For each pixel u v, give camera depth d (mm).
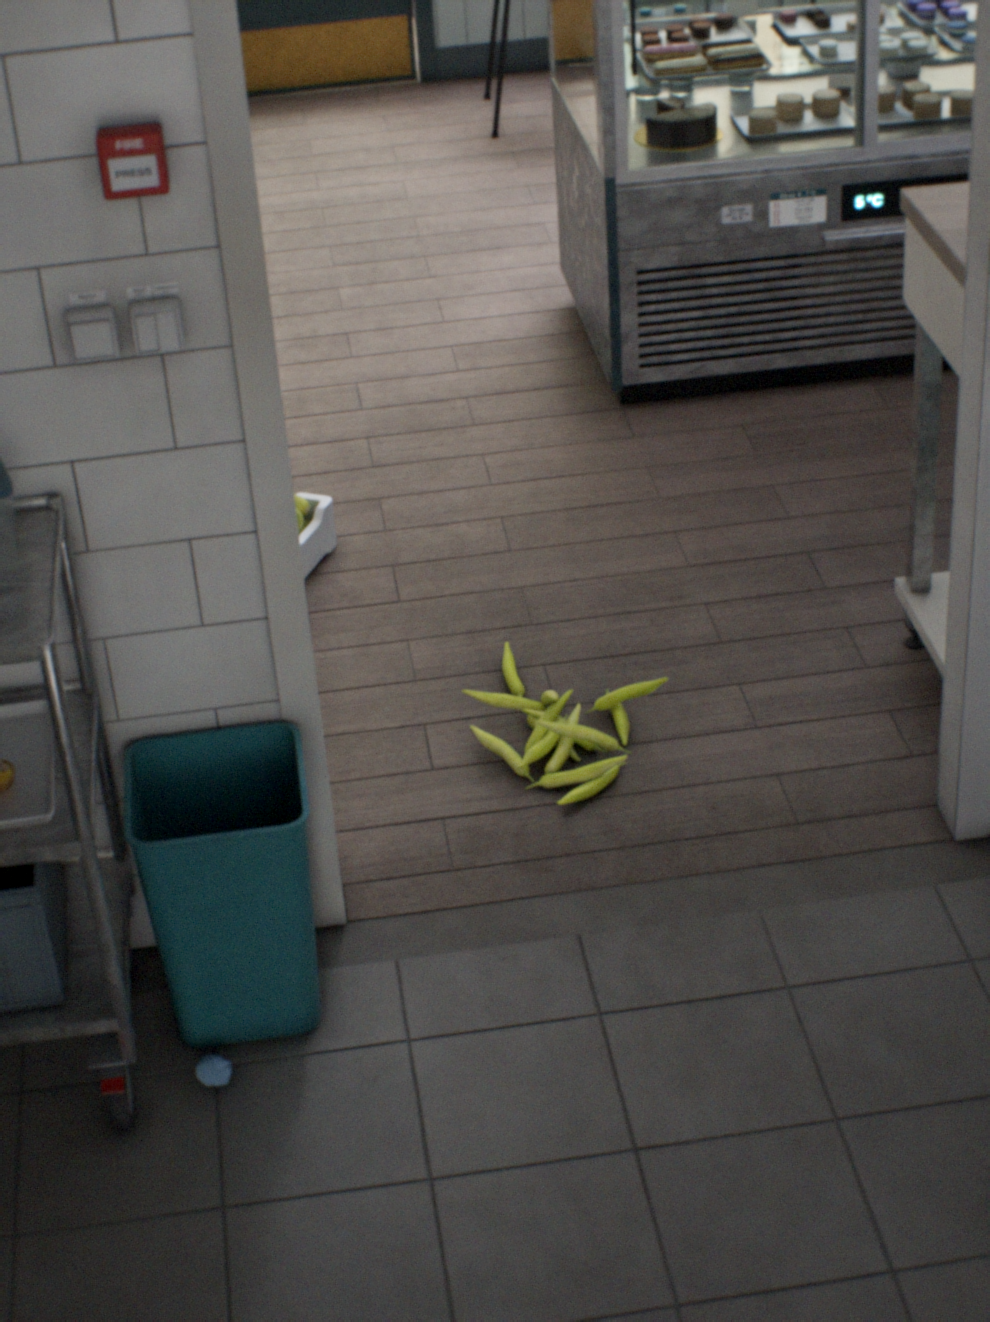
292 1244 3113
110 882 3506
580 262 5403
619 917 3682
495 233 6198
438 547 4739
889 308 5439
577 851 3834
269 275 6040
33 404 3139
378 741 4146
